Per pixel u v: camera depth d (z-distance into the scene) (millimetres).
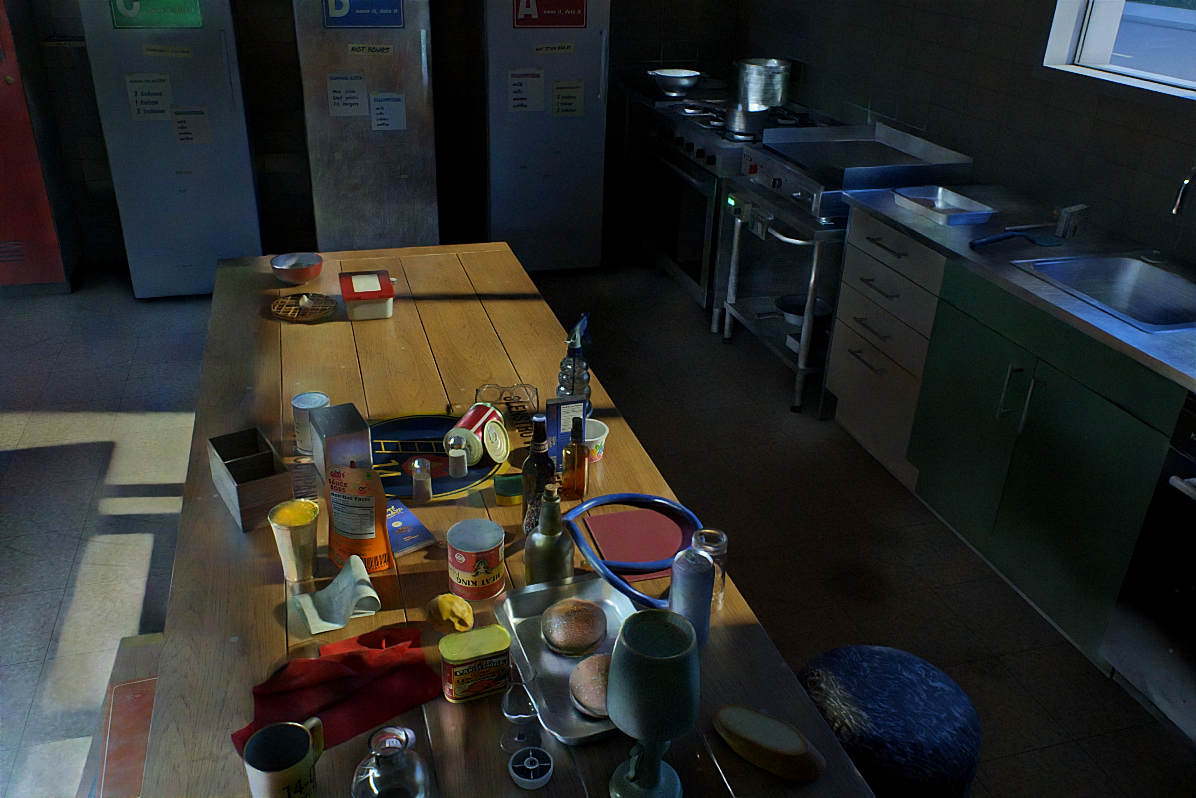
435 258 3120
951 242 2940
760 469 3490
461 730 1358
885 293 3232
